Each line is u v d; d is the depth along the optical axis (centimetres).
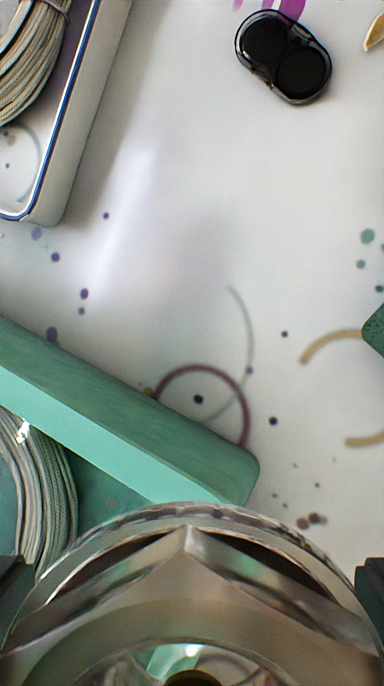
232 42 34.0
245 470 27.9
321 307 31.5
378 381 30.2
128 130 36.7
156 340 35.4
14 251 40.0
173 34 35.6
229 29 34.1
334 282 31.3
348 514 30.6
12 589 7.3
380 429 30.1
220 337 33.8
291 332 32.1
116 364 36.5
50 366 30.4
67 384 28.1
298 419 31.8
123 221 36.6
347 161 31.2
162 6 36.0
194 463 24.5
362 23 31.0
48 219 37.3
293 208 32.3
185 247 34.8
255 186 33.2
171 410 33.8
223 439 32.4
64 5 36.1
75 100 35.1
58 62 38.6
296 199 32.2
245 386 33.1
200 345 34.2
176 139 35.3
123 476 19.2
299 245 32.1
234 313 33.5
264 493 32.4
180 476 18.4
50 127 38.7
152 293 35.6
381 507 29.9
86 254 37.6
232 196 33.7
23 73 36.1
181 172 35.1
